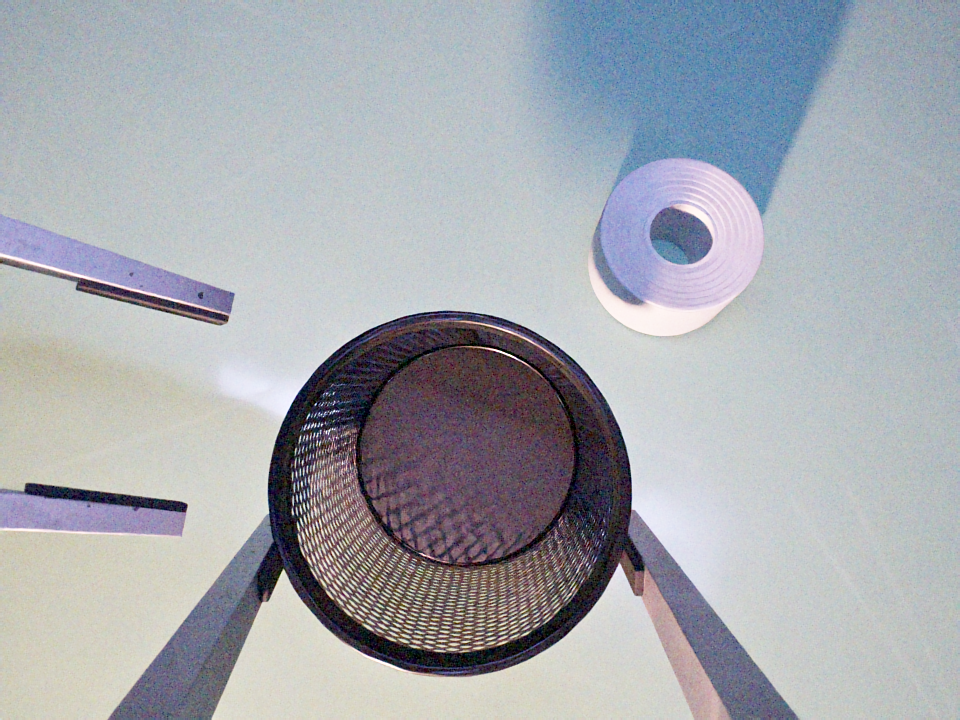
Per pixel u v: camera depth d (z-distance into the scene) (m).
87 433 0.325
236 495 0.320
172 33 0.366
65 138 0.354
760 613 0.310
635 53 0.363
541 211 0.346
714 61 0.363
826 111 0.357
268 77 0.361
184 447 0.324
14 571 0.313
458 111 0.357
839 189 0.349
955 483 0.321
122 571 0.313
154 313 0.336
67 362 0.332
